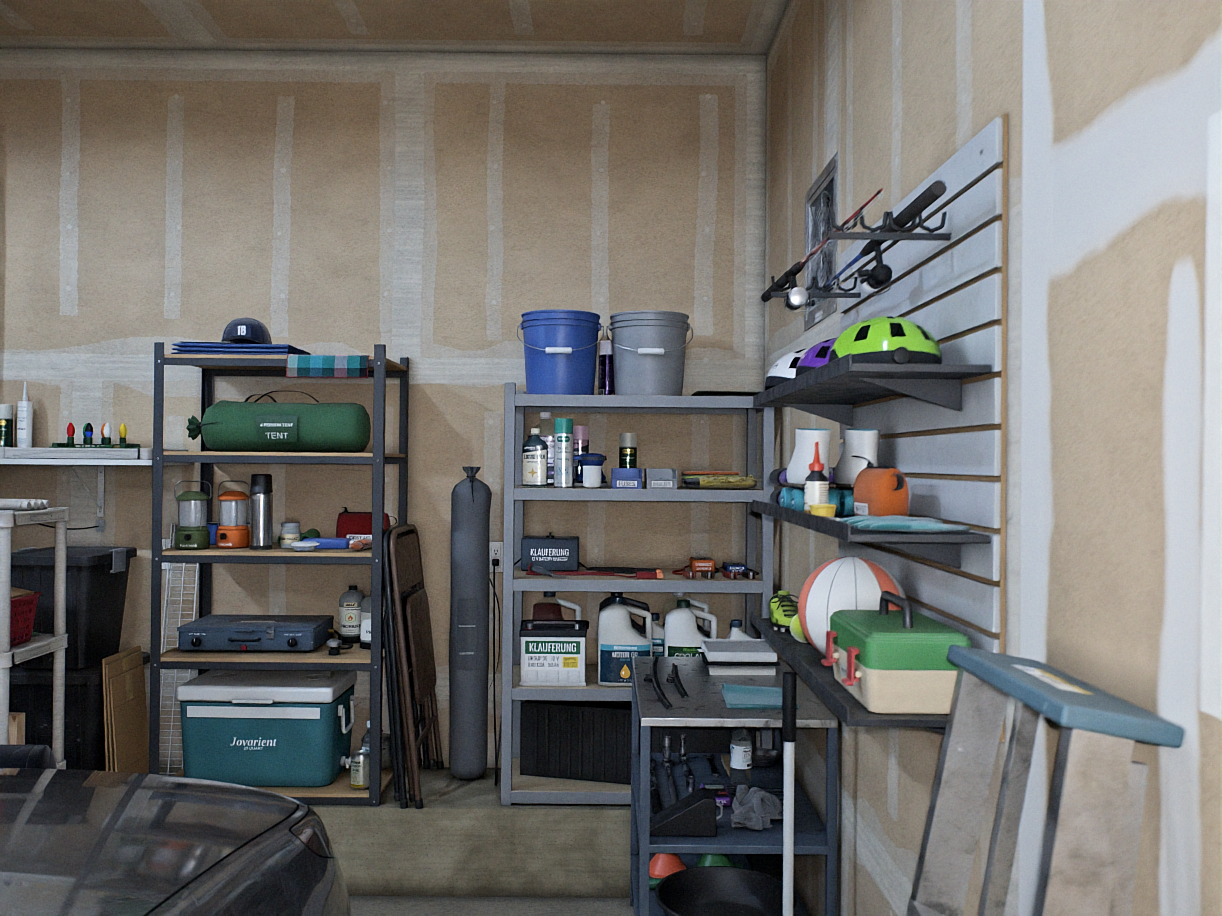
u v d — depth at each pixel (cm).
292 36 369.1
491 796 347.4
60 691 311.1
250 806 184.7
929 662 153.0
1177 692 105.1
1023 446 144.3
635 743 329.0
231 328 354.2
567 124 382.3
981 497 155.4
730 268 381.9
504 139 382.2
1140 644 112.4
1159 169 109.4
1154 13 110.7
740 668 304.4
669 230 382.0
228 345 343.4
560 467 342.0
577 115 382.3
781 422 342.3
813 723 251.8
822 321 279.0
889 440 206.0
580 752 349.7
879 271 184.5
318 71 382.3
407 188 382.0
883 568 189.3
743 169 382.2
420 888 334.7
